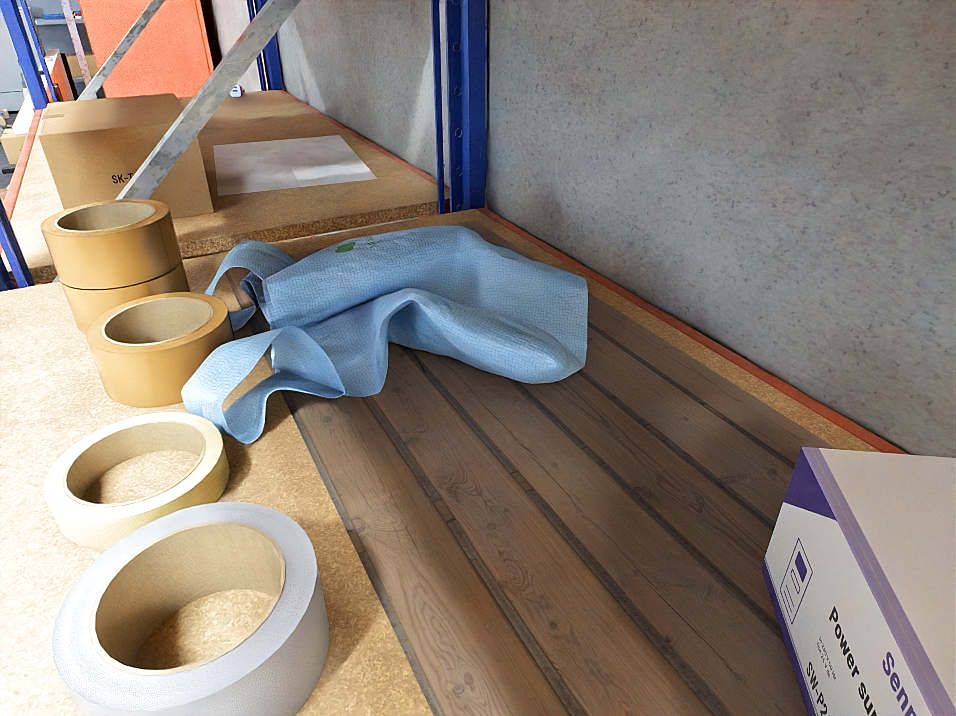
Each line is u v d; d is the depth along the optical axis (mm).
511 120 782
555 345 420
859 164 419
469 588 335
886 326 430
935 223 387
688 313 593
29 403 482
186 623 318
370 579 340
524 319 535
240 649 254
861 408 461
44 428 456
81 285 541
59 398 488
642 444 435
